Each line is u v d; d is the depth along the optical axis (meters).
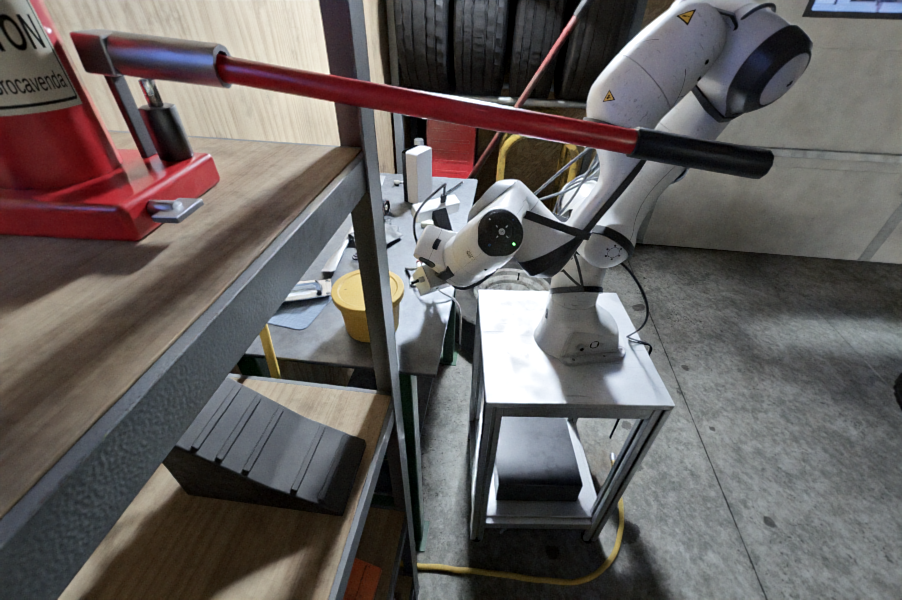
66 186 0.245
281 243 0.247
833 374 1.935
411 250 1.052
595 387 0.895
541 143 2.590
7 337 0.176
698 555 1.296
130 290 0.205
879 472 1.541
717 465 1.545
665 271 2.617
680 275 2.584
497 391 0.879
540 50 1.677
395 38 1.820
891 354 2.055
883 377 1.928
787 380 1.897
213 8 0.784
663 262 2.704
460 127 2.235
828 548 1.323
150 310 0.193
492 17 1.601
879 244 2.673
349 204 0.350
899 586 1.244
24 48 0.213
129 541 0.457
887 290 2.506
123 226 0.233
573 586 1.219
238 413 0.484
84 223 0.233
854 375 1.934
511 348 0.986
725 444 1.618
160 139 0.273
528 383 0.900
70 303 0.195
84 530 0.137
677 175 0.711
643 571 1.256
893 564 1.292
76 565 0.135
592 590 1.213
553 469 1.249
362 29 0.331
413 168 1.200
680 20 0.510
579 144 0.265
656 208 2.708
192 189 0.282
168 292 0.204
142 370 0.163
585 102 1.891
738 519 1.388
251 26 0.902
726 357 2.008
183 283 0.210
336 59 0.354
